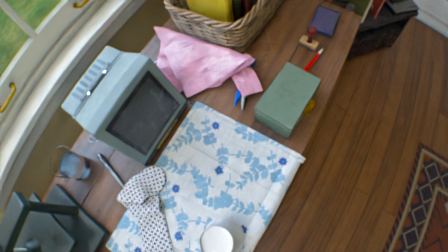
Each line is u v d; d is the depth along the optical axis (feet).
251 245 1.603
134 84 1.453
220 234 1.334
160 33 2.231
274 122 1.711
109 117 1.382
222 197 1.737
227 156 1.836
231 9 1.854
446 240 3.394
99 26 1.996
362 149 4.219
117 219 1.741
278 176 1.754
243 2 2.113
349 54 4.509
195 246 1.631
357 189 3.989
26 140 1.843
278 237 3.858
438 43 4.900
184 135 1.925
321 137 4.371
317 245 3.746
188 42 2.106
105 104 1.390
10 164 1.653
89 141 1.990
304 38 2.091
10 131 1.711
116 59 1.648
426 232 3.527
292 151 1.805
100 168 1.895
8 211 1.097
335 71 2.010
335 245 3.710
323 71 2.019
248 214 1.680
